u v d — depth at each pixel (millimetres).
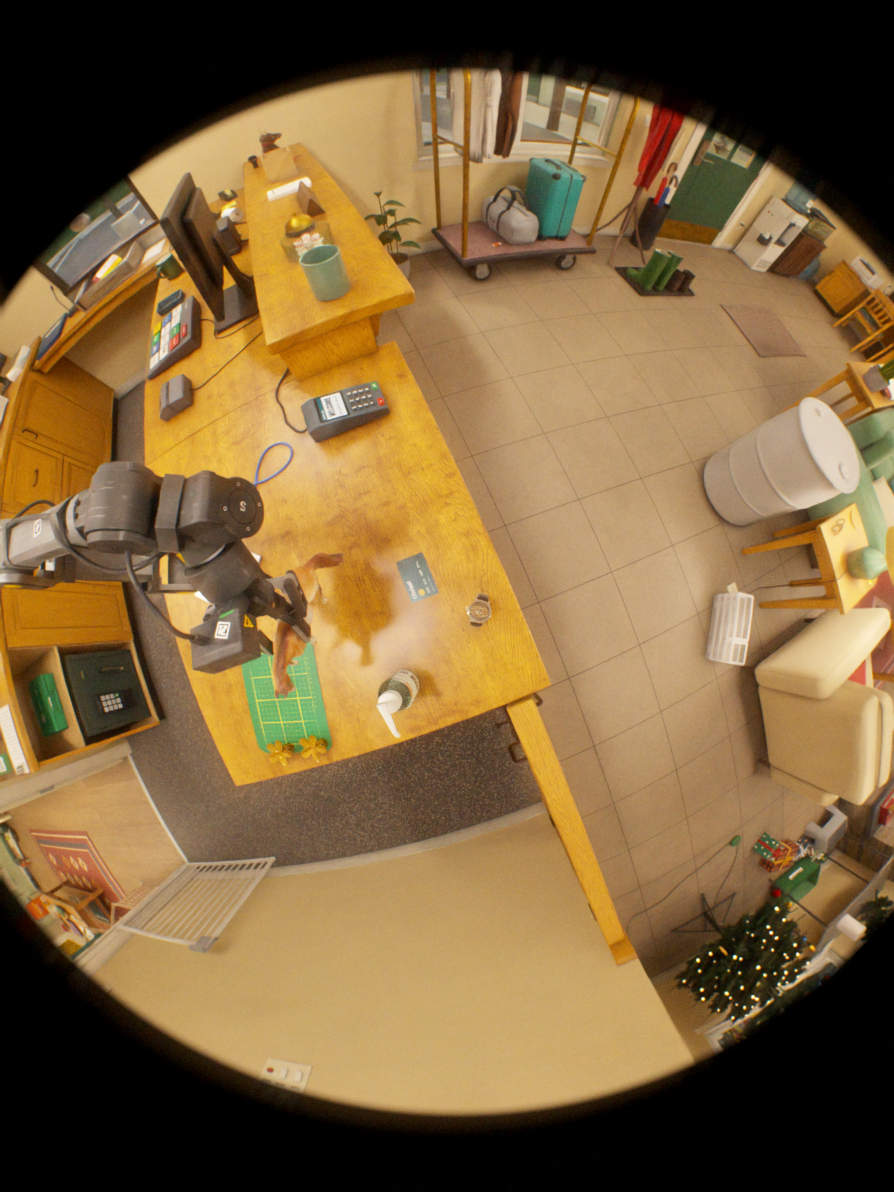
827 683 917
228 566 294
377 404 602
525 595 1530
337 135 628
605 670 1510
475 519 622
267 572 615
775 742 1254
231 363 647
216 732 594
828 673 933
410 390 639
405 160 910
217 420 637
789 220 932
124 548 205
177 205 250
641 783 1472
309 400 578
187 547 264
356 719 599
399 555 617
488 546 619
